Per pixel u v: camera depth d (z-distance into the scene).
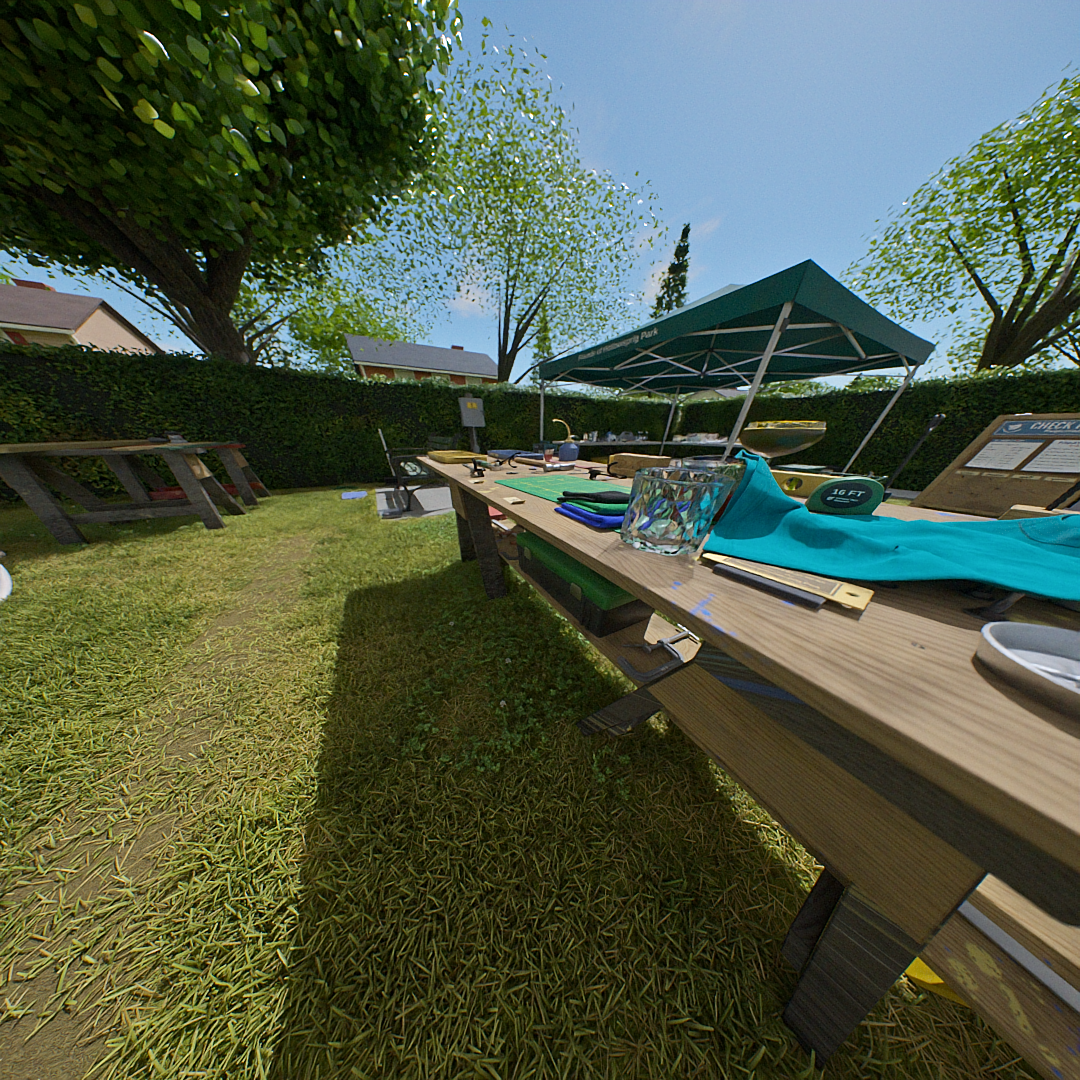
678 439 4.886
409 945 0.381
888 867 0.188
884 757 0.117
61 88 1.405
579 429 5.048
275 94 2.340
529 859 0.479
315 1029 0.330
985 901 0.306
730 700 0.259
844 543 0.242
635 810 0.522
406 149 2.584
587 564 0.267
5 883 0.448
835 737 0.131
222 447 2.418
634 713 0.438
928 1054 0.331
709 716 0.288
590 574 0.685
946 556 0.219
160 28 1.250
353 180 2.735
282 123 2.374
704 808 0.546
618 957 0.370
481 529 1.108
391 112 2.392
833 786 0.203
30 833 0.503
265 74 2.261
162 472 2.922
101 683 0.767
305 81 1.599
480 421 3.804
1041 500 1.770
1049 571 0.186
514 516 0.399
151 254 2.484
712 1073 0.312
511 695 0.753
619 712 0.481
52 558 1.522
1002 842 0.096
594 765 0.583
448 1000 0.351
